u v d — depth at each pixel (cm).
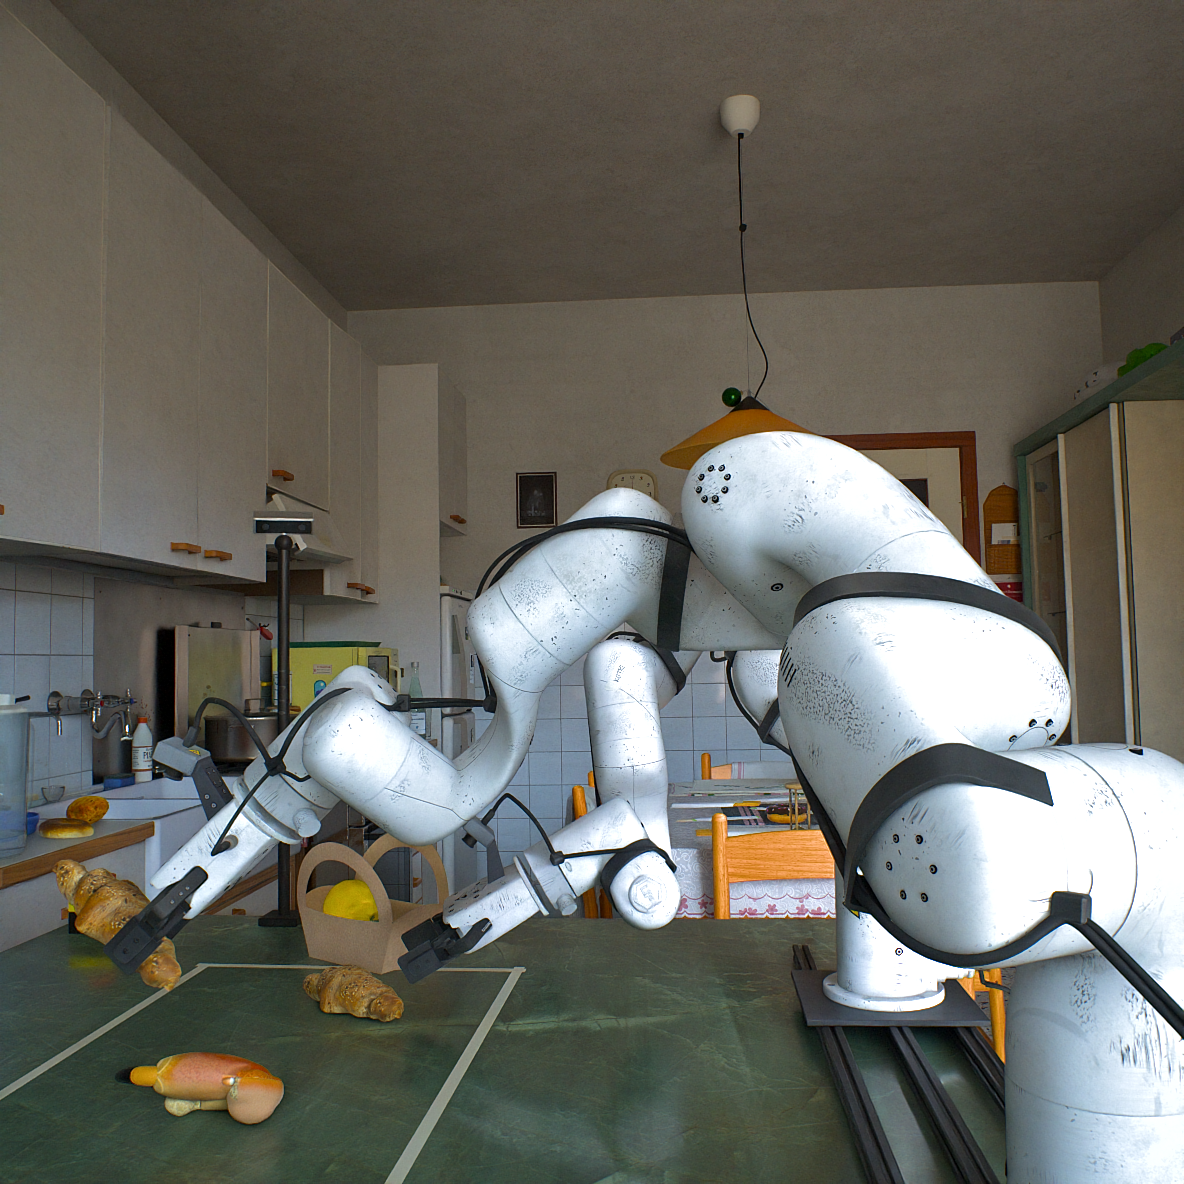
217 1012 122.6
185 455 275.4
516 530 516.1
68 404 221.6
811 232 440.5
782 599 73.6
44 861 186.7
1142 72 318.4
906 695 50.6
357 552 418.5
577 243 448.7
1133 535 374.5
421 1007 123.8
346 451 409.4
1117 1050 48.4
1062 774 48.8
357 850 321.4
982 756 47.7
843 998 113.5
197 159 362.8
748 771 359.3
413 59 307.7
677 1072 102.9
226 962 143.5
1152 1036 48.1
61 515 218.3
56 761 271.4
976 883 45.5
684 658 138.1
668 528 77.5
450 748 451.0
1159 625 371.8
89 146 230.9
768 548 68.9
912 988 112.9
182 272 275.4
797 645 57.0
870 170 384.0
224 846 86.1
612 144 362.0
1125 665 372.1
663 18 289.8
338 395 402.4
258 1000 127.0
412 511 455.3
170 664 334.6
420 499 455.4
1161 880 48.2
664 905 119.7
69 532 221.1
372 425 449.2
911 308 507.7
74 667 280.9
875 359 507.5
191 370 279.8
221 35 293.1
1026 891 45.1
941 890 46.6
